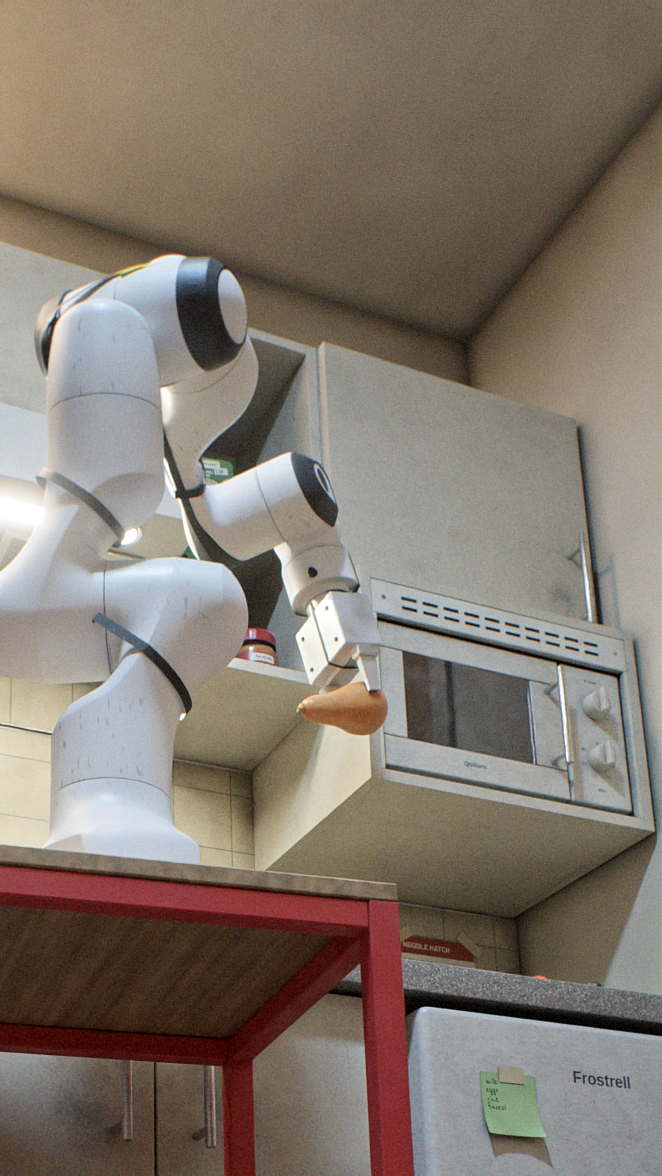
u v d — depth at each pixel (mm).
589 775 2291
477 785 2211
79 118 2495
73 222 2687
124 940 1274
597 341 2586
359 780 2140
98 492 1387
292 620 2362
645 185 2504
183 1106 1636
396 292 2870
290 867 2401
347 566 1905
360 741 2150
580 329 2637
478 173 2615
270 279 2834
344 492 2341
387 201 2668
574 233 2685
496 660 2281
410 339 2945
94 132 2522
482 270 2822
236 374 1633
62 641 1394
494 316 2911
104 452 1386
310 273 2822
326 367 2400
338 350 2422
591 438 2573
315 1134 1691
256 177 2614
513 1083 1781
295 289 2858
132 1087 1571
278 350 2410
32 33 2348
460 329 2964
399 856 2368
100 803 1314
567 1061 1823
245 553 1882
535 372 2757
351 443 2376
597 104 2488
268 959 1325
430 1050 1749
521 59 2408
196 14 2324
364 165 2595
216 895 1161
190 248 2760
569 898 2499
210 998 1422
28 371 2164
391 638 2211
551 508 2515
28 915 1217
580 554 2461
